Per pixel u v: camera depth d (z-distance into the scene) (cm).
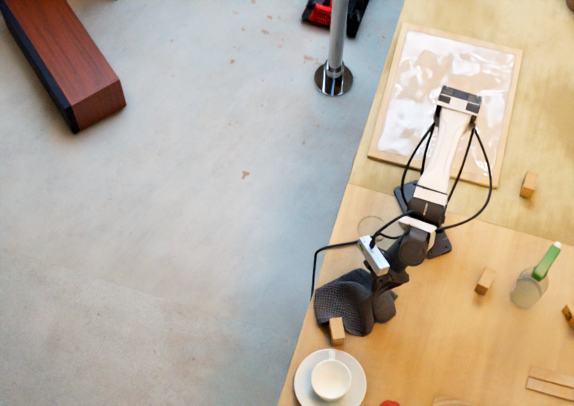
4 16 340.9
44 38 332.2
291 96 344.1
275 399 298.6
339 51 326.9
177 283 314.2
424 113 250.3
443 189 204.5
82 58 328.9
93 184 328.7
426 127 248.6
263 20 357.7
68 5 338.2
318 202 326.9
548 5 267.0
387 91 253.0
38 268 315.6
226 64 349.4
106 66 327.6
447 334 226.8
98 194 327.1
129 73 347.4
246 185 329.3
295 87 345.7
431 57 257.6
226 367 302.7
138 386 299.7
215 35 354.7
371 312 221.7
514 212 240.2
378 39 354.8
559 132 249.9
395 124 248.8
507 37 262.2
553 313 229.2
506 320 228.4
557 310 229.6
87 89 323.7
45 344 304.8
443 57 257.7
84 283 313.7
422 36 260.4
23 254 317.6
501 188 242.9
